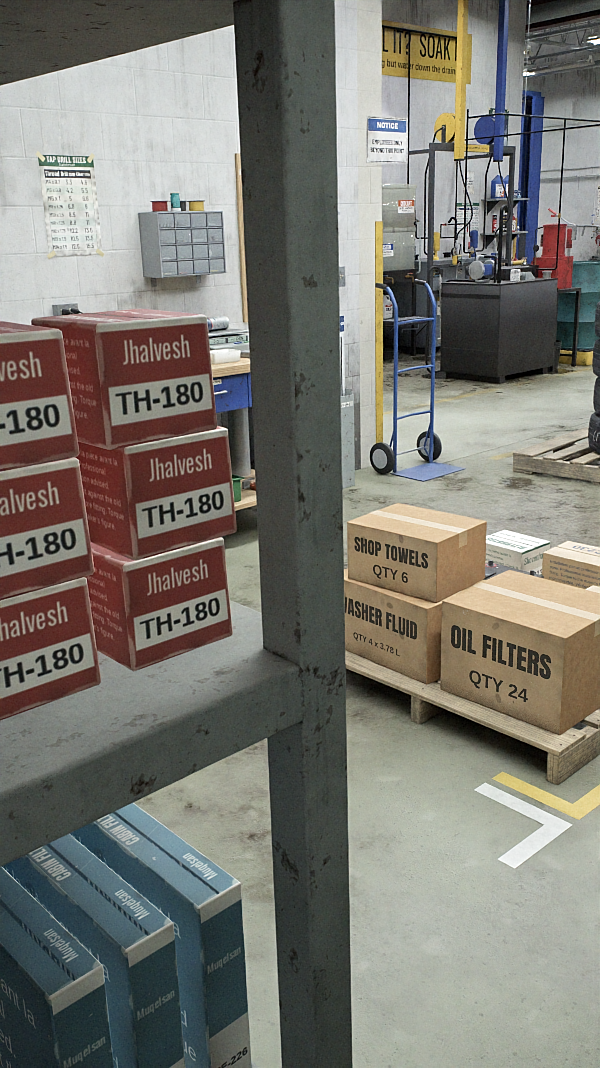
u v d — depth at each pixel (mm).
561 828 2462
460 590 3059
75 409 494
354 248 5697
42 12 456
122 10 455
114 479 503
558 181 18925
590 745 2737
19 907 606
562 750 2626
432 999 1939
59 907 629
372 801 2599
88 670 500
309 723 535
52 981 546
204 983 619
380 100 5592
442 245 12275
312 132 449
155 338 484
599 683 2805
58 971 553
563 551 3628
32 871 651
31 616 472
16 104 4167
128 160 4579
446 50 11579
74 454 465
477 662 2845
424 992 1956
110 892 617
